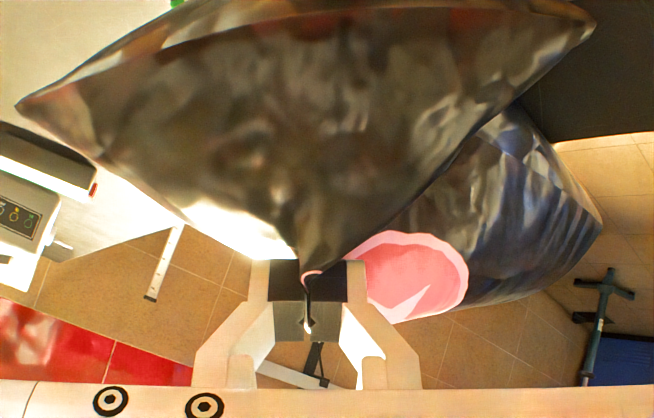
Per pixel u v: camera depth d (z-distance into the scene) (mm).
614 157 1553
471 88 99
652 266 2209
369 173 112
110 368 1620
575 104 178
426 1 89
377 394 111
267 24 92
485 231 180
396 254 169
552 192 187
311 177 117
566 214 201
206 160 115
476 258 185
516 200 179
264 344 141
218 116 106
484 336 2781
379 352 128
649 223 1861
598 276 2579
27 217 544
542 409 111
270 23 92
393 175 113
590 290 2813
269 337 143
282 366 1930
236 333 127
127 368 1658
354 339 139
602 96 166
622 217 1909
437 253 175
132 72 98
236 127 108
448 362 2619
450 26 90
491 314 2803
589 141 1529
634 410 112
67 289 1508
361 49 94
